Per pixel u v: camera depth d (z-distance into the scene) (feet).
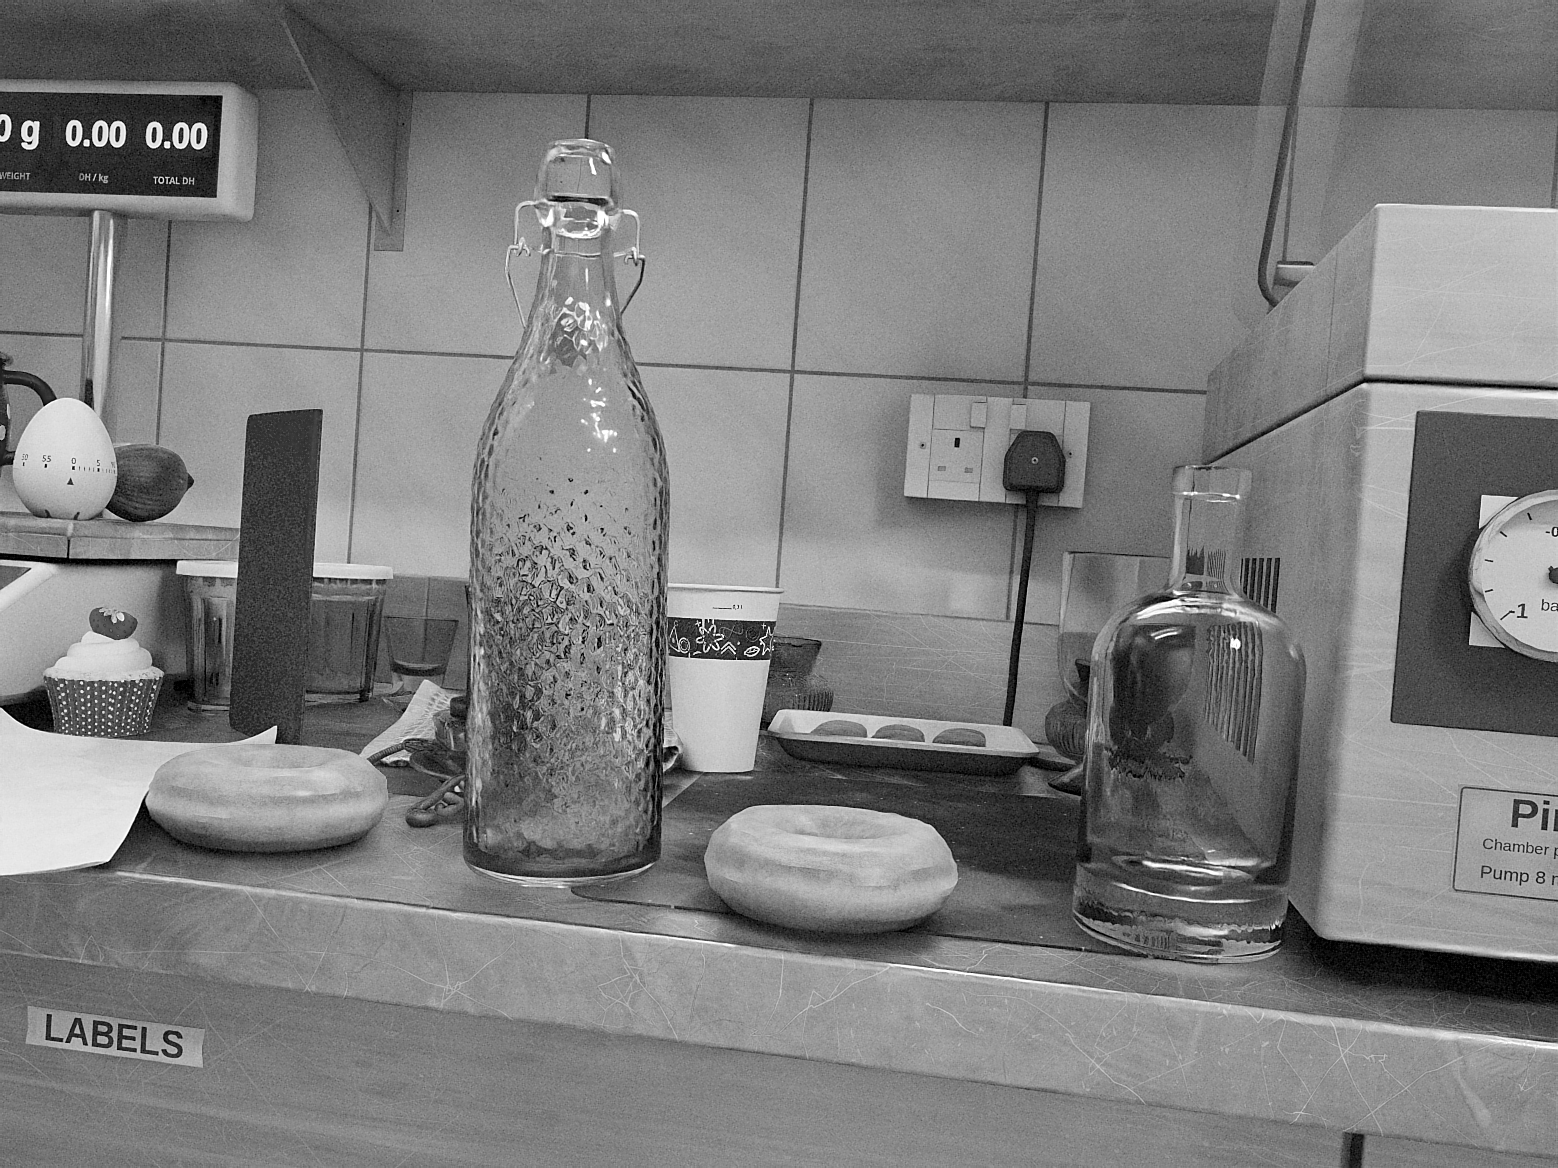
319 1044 1.875
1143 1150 1.695
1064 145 3.863
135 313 4.347
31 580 2.933
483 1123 1.838
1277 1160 1.669
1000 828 2.555
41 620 2.962
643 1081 1.800
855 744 3.165
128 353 4.353
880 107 3.947
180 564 3.262
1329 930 1.716
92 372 3.904
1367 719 1.703
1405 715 1.691
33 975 1.946
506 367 4.146
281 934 1.807
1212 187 3.799
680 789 2.745
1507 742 1.676
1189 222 3.811
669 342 4.061
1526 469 1.663
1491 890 1.680
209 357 4.307
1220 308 3.801
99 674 2.841
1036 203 3.879
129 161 3.845
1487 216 1.670
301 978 1.804
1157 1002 1.624
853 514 3.979
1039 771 3.328
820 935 1.779
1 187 3.912
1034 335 3.885
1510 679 1.670
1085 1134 1.707
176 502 3.539
